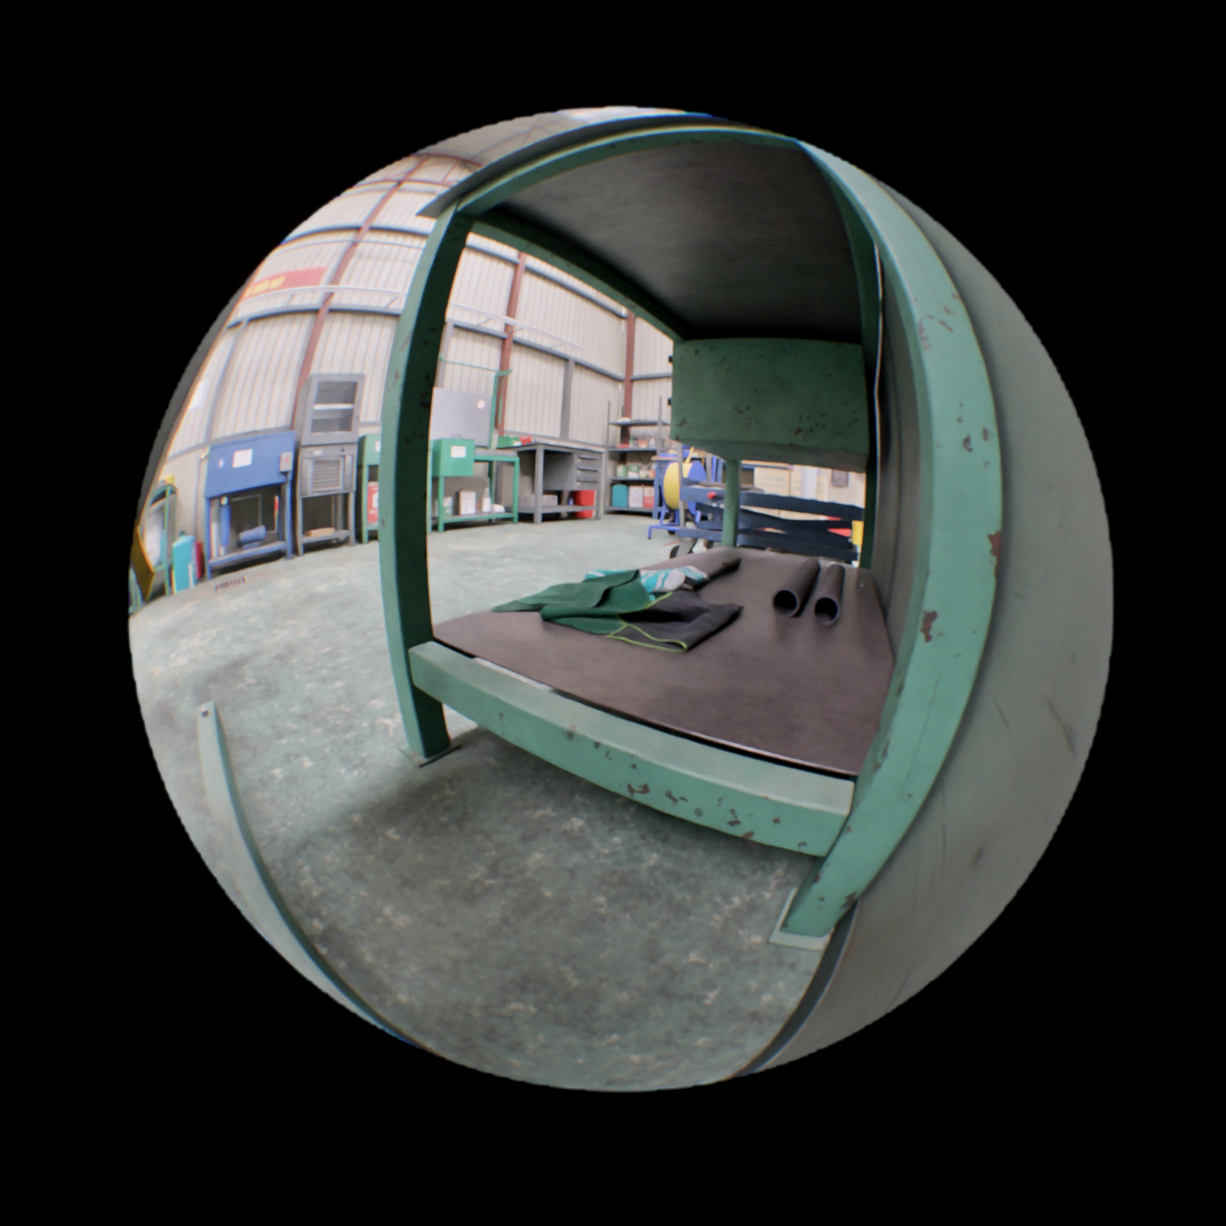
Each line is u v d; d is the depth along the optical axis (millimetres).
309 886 206
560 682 388
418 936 213
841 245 348
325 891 214
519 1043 110
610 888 319
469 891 290
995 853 57
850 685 385
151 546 747
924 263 94
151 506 708
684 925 270
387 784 421
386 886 262
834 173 78
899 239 94
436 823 376
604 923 274
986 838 73
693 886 320
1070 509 51
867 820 193
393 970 155
